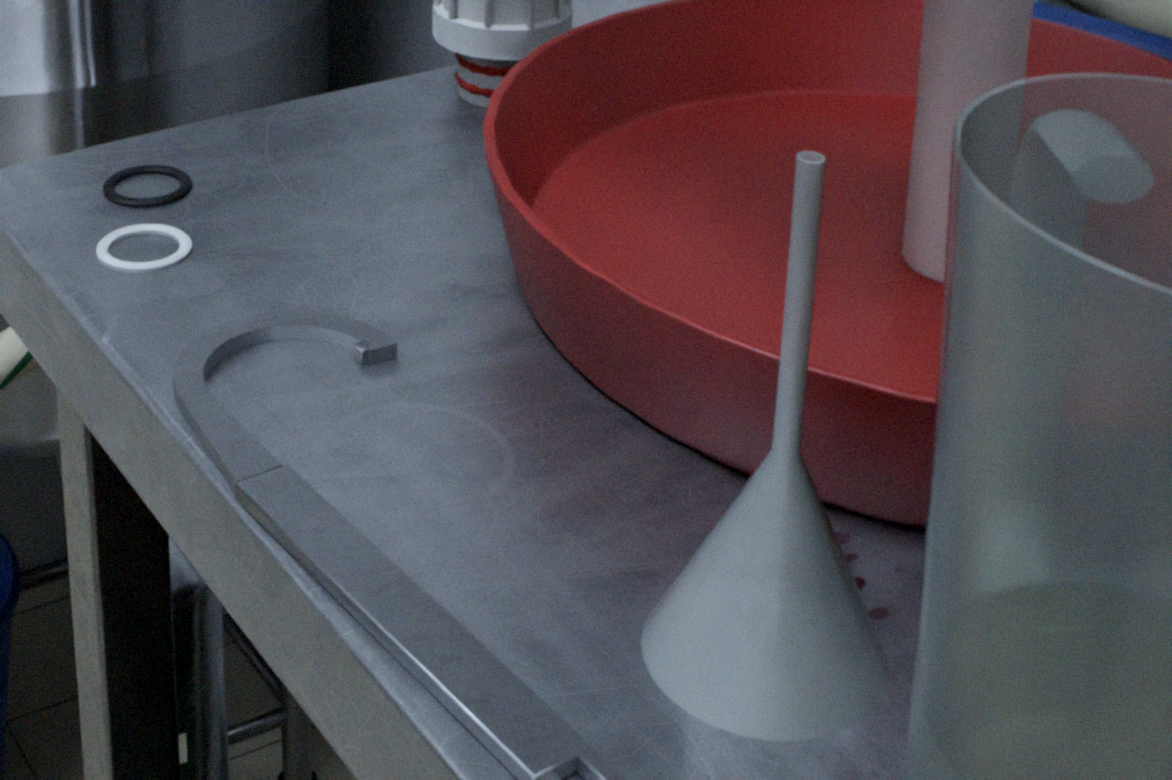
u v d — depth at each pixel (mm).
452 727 502
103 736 892
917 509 571
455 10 864
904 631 533
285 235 764
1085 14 928
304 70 1612
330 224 773
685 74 861
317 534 571
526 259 674
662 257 725
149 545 863
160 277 734
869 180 790
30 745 2059
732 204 768
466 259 743
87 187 811
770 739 494
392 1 1899
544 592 553
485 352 678
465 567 565
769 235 742
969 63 669
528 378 661
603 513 588
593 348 640
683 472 608
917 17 871
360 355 670
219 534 614
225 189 805
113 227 775
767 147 821
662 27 853
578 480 605
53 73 1445
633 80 845
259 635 599
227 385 660
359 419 639
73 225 778
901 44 874
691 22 860
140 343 688
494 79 876
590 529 581
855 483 576
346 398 651
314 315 692
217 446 615
